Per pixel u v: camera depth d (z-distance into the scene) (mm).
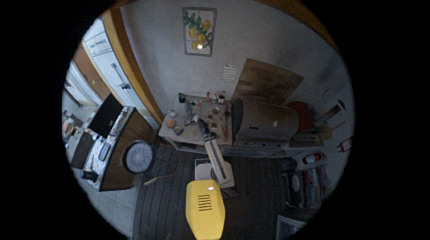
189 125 1088
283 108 963
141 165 854
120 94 1482
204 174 734
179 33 705
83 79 1124
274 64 842
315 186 935
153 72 1080
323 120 759
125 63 744
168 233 852
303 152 1431
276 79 958
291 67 816
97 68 946
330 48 457
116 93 1455
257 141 1018
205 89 1266
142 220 897
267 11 463
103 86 1393
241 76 1008
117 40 535
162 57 911
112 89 1362
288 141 1023
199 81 1162
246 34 663
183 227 957
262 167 1641
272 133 954
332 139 898
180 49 836
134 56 798
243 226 997
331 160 821
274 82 1003
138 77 949
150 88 1323
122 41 579
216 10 528
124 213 876
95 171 643
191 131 1045
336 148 784
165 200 1188
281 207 1143
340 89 765
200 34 704
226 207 418
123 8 418
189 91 1324
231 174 748
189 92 1340
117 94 1482
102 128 789
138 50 824
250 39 693
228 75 1047
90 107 2030
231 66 949
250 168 1626
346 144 596
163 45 799
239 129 938
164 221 972
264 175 1546
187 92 1344
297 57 706
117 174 899
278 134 961
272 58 795
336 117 868
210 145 741
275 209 1135
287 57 742
